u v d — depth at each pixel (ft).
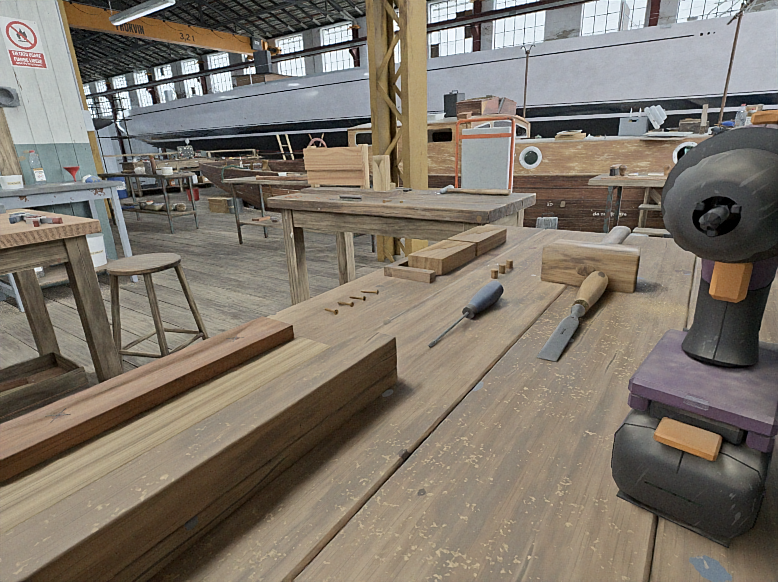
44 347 6.920
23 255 4.782
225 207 25.839
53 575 0.666
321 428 1.141
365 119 47.891
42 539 0.698
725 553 0.810
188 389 1.127
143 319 10.034
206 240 18.425
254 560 0.833
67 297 11.788
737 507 0.766
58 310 10.830
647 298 2.062
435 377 1.449
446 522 0.899
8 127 11.468
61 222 4.990
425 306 2.071
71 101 12.484
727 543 0.823
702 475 0.790
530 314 1.930
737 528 0.790
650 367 0.929
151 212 20.792
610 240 2.639
